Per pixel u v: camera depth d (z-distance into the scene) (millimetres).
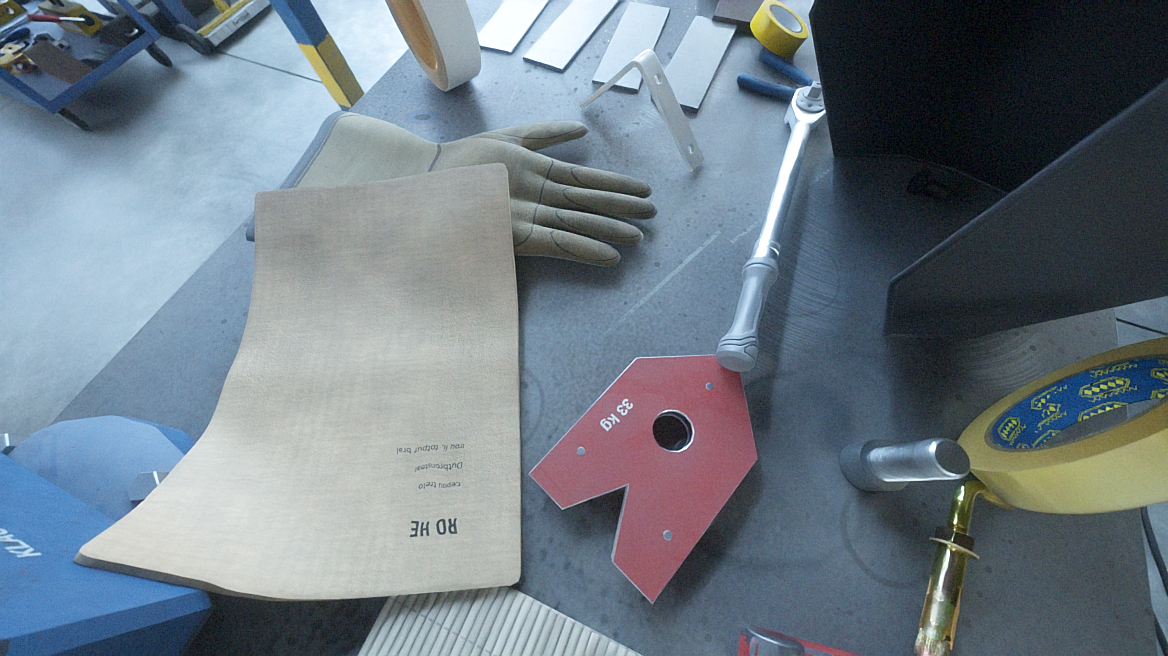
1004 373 265
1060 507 176
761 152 350
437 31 312
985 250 153
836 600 215
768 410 257
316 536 217
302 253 294
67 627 133
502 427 251
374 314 283
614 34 417
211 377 273
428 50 377
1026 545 224
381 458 244
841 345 275
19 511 177
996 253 154
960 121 309
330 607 218
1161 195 123
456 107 381
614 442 235
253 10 1944
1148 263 156
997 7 255
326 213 296
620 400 246
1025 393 237
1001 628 208
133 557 172
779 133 359
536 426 256
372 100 388
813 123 337
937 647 195
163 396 269
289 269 293
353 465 241
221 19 1882
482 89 391
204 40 1830
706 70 388
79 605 143
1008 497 198
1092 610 211
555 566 224
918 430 250
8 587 137
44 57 1576
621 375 252
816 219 319
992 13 258
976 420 250
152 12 1876
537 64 405
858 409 257
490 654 204
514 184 309
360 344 274
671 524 217
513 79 397
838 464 243
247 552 200
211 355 280
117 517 208
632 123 368
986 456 209
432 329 277
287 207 297
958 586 203
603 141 359
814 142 354
